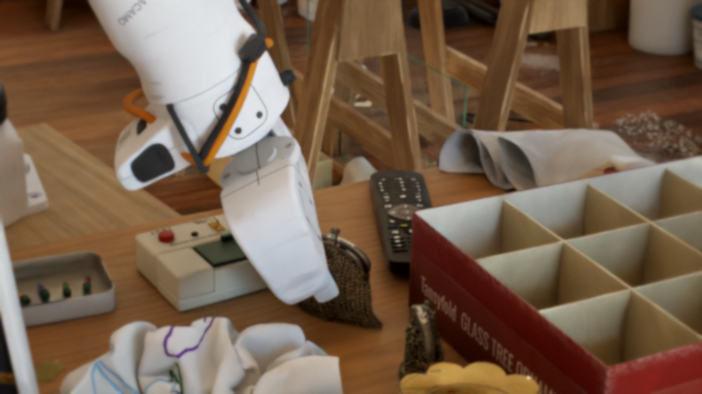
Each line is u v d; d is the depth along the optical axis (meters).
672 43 3.941
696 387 0.796
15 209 1.360
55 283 0.995
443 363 0.767
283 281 0.841
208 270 0.963
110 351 0.840
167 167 0.865
